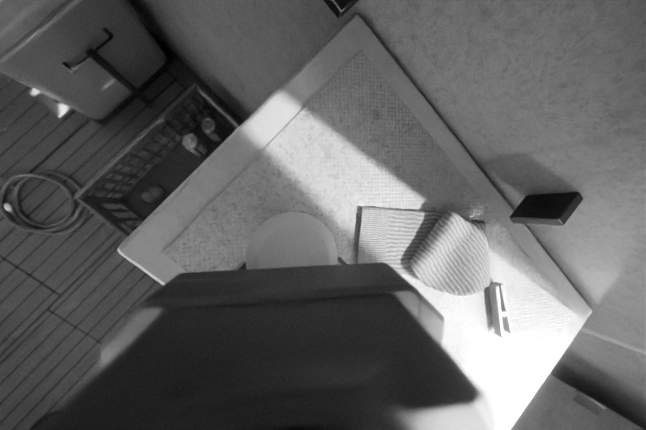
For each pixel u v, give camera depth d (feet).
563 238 0.949
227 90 2.861
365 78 0.802
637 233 0.727
